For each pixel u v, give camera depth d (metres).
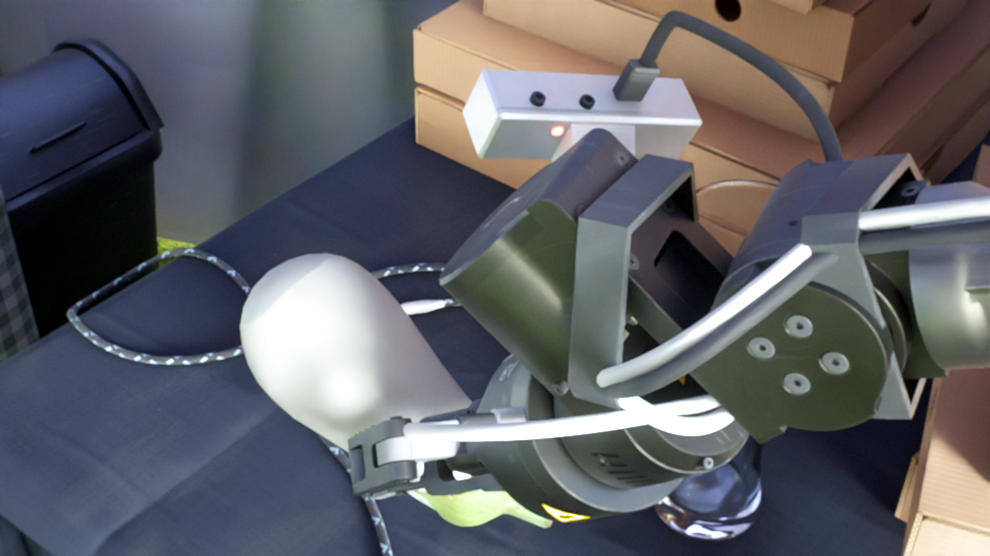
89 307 1.807
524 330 0.462
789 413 0.426
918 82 0.913
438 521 0.735
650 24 0.888
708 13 0.860
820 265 0.389
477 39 0.947
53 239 1.696
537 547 0.723
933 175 0.954
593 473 0.505
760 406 0.430
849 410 0.415
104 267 1.792
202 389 0.809
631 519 0.739
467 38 0.948
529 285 0.454
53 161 1.667
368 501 0.739
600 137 0.462
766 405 0.428
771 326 0.409
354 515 0.737
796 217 0.420
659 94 0.548
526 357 0.472
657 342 0.471
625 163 0.463
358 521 0.734
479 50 0.935
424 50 0.964
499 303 0.460
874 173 0.416
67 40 1.785
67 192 1.664
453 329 0.854
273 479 0.756
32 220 1.640
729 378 0.428
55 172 1.666
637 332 0.476
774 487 0.758
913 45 0.929
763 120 0.872
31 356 0.828
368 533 0.728
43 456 0.766
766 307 0.390
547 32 0.944
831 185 0.415
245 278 0.888
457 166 0.990
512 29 0.959
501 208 0.495
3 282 1.412
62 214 1.688
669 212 0.465
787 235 0.413
